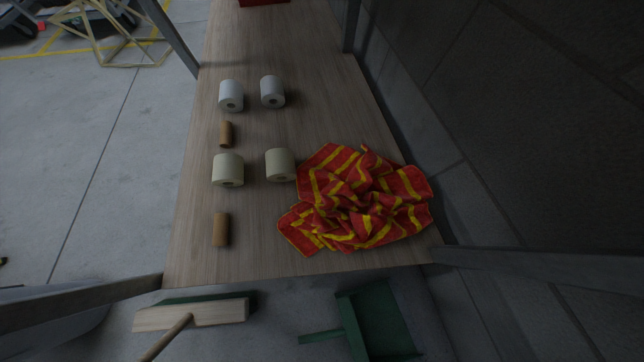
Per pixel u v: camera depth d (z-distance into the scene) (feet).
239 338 1.954
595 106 0.704
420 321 1.945
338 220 1.406
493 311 1.301
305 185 1.645
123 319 2.081
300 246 1.432
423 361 1.804
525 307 1.084
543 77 0.833
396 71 1.939
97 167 3.064
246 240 1.486
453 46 1.243
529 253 0.723
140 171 2.986
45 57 4.735
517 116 0.956
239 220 1.564
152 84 4.008
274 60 2.584
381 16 2.034
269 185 1.700
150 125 3.446
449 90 1.336
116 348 1.966
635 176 0.646
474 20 1.081
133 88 3.976
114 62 4.473
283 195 1.648
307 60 2.546
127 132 3.394
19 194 2.899
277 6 3.329
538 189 0.923
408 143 1.955
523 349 1.139
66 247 2.483
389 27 1.923
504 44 0.957
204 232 1.532
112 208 2.712
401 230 1.328
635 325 0.702
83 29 5.337
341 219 1.387
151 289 1.309
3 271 2.382
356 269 1.353
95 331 2.043
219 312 1.758
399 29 1.769
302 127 1.999
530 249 0.751
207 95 2.315
